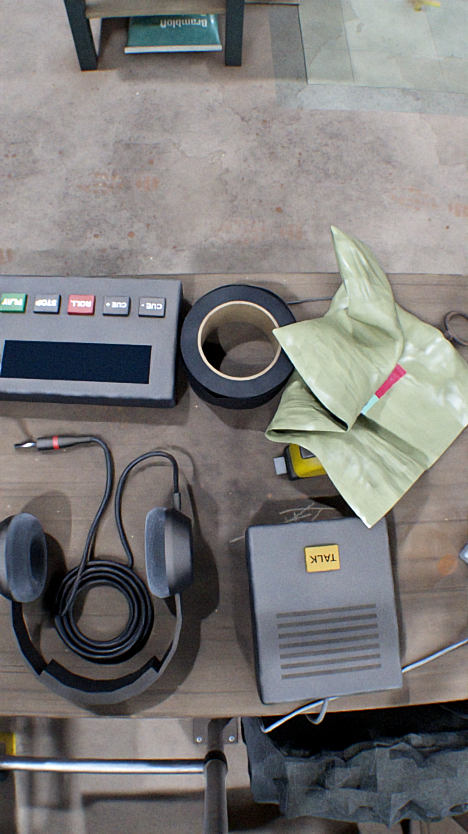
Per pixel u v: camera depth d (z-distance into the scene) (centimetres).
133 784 129.3
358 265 58.7
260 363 64.7
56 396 59.9
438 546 60.3
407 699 56.5
